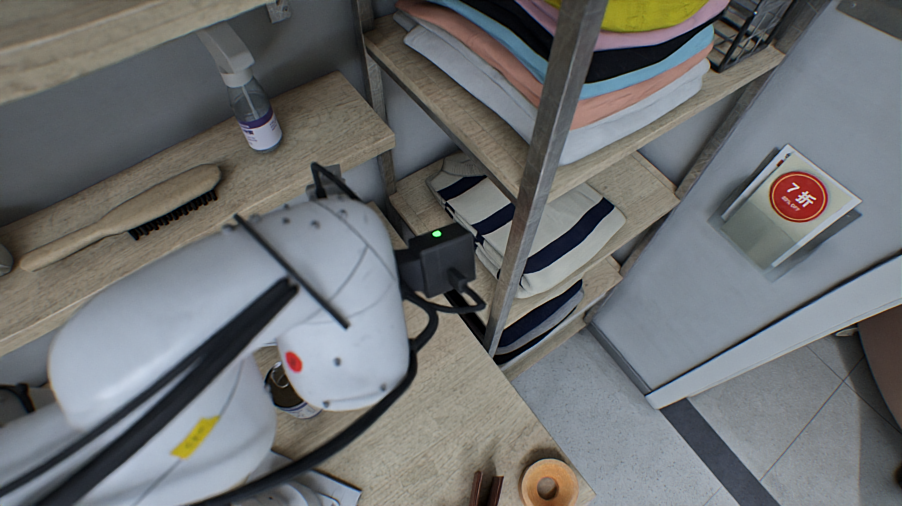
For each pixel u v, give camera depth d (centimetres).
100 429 14.1
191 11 22.2
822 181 65.8
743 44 58.6
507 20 41.1
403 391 24.6
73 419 15.6
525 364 147.4
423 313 78.8
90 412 15.1
